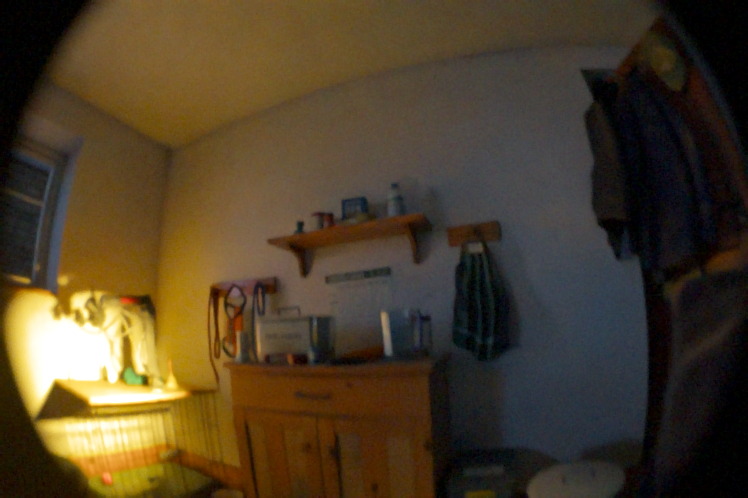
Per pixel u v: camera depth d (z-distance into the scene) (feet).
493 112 4.749
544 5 3.739
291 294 5.216
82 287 4.491
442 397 3.601
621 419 3.322
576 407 3.606
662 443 1.515
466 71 5.027
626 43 4.048
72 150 4.735
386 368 3.103
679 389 1.493
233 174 6.149
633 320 3.563
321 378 3.344
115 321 5.153
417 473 2.843
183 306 5.971
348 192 5.241
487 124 4.745
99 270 4.940
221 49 4.454
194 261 6.069
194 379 5.578
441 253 4.612
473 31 4.528
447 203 4.717
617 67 3.935
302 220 5.408
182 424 5.432
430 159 4.923
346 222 4.845
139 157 6.071
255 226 5.702
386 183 5.069
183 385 5.327
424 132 5.040
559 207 4.197
